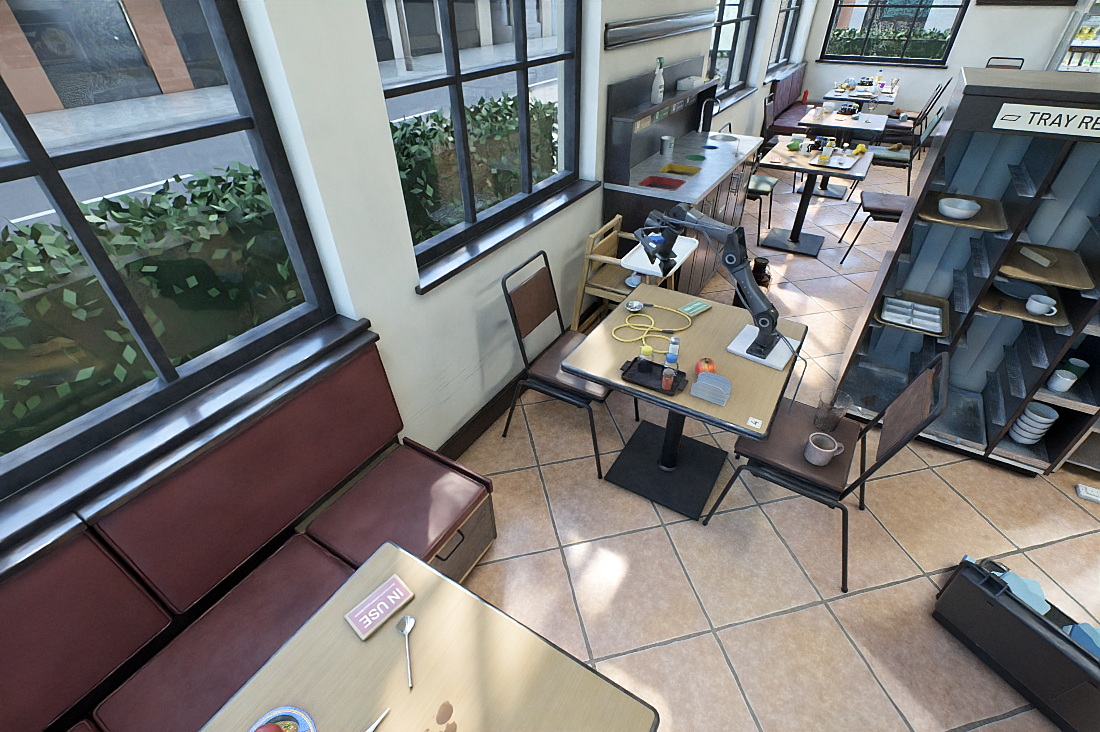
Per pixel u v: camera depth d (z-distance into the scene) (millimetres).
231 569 1440
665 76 3131
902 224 2211
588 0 2352
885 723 1560
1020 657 1469
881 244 4369
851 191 5155
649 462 2385
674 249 2654
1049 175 1728
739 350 1886
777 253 4249
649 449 2452
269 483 1476
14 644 1055
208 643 1346
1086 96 1582
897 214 3765
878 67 6703
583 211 2818
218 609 1424
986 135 2079
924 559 1998
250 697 996
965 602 1554
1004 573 1741
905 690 1631
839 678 1661
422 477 1791
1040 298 2055
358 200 1533
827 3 6634
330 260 1568
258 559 1592
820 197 5329
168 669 1298
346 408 1641
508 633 1089
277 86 1277
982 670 1676
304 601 1437
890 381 2735
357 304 1653
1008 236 1896
